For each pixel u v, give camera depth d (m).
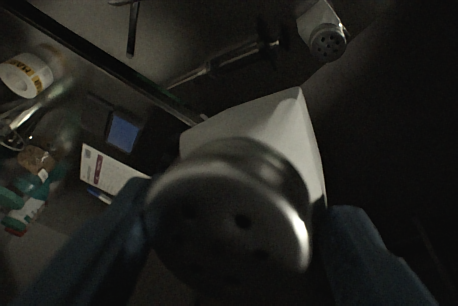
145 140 0.544
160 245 0.056
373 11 0.277
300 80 0.372
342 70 1.186
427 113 1.251
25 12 0.379
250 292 0.053
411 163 1.544
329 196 1.976
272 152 0.056
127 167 0.637
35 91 0.418
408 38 1.001
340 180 1.807
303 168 0.066
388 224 2.140
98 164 0.655
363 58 1.115
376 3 0.270
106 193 0.779
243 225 0.098
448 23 0.929
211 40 0.350
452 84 1.106
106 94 0.462
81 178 0.737
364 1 0.272
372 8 0.275
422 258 2.257
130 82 0.446
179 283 1.593
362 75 1.181
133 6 0.320
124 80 0.439
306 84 1.290
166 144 0.541
